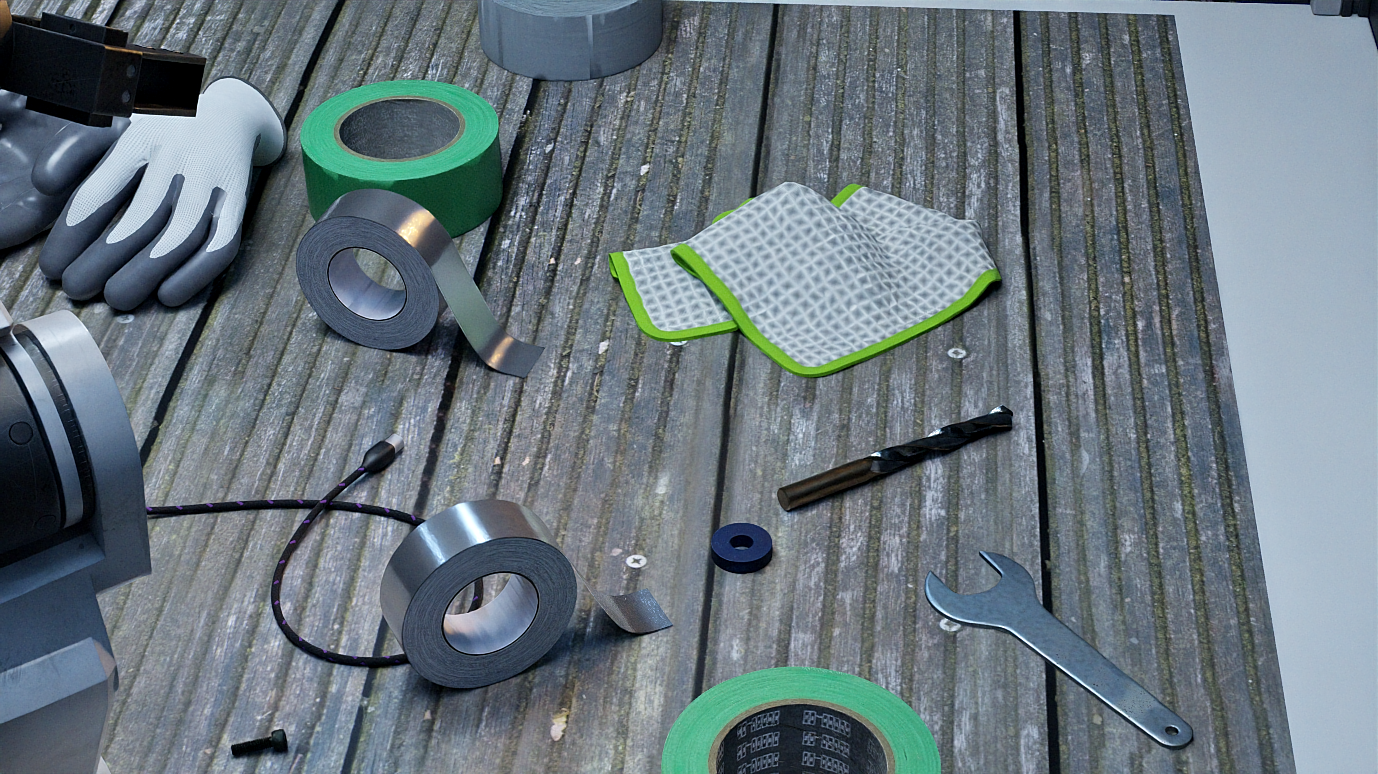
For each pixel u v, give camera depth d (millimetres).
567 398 1388
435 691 1194
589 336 1437
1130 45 1716
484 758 1157
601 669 1205
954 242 1479
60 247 1470
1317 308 1452
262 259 1508
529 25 1664
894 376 1401
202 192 1464
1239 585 1250
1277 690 1187
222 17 1768
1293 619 1230
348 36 1742
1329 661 1205
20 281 1492
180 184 1469
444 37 1739
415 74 1696
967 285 1458
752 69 1695
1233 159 1591
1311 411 1370
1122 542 1279
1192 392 1384
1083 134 1618
